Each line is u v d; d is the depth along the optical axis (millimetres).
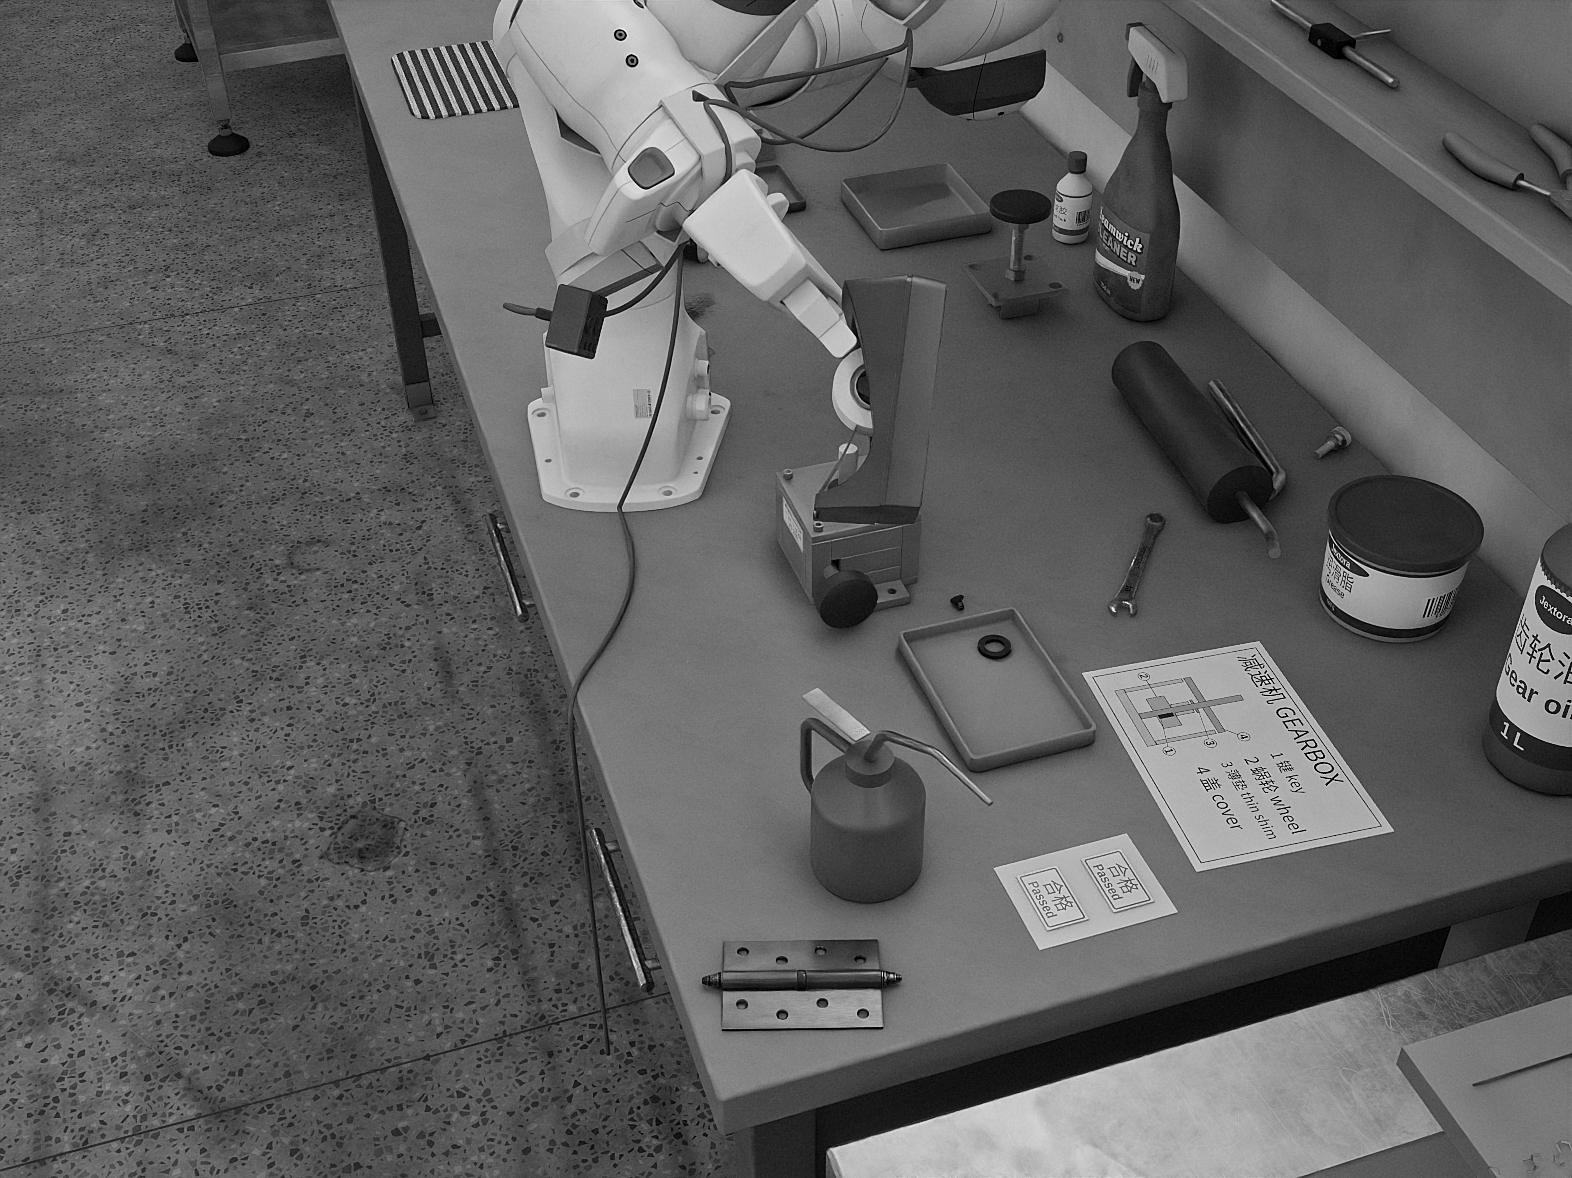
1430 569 1335
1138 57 1669
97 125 4106
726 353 1734
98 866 2315
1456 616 1416
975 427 1631
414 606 2730
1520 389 1347
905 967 1144
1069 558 1477
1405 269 1453
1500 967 1141
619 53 1115
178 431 3111
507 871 2305
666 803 1259
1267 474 1491
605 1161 1970
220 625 2697
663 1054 2081
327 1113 2020
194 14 3792
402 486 2978
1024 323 1776
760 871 1208
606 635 1396
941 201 1979
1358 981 1362
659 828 1240
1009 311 1780
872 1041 1099
